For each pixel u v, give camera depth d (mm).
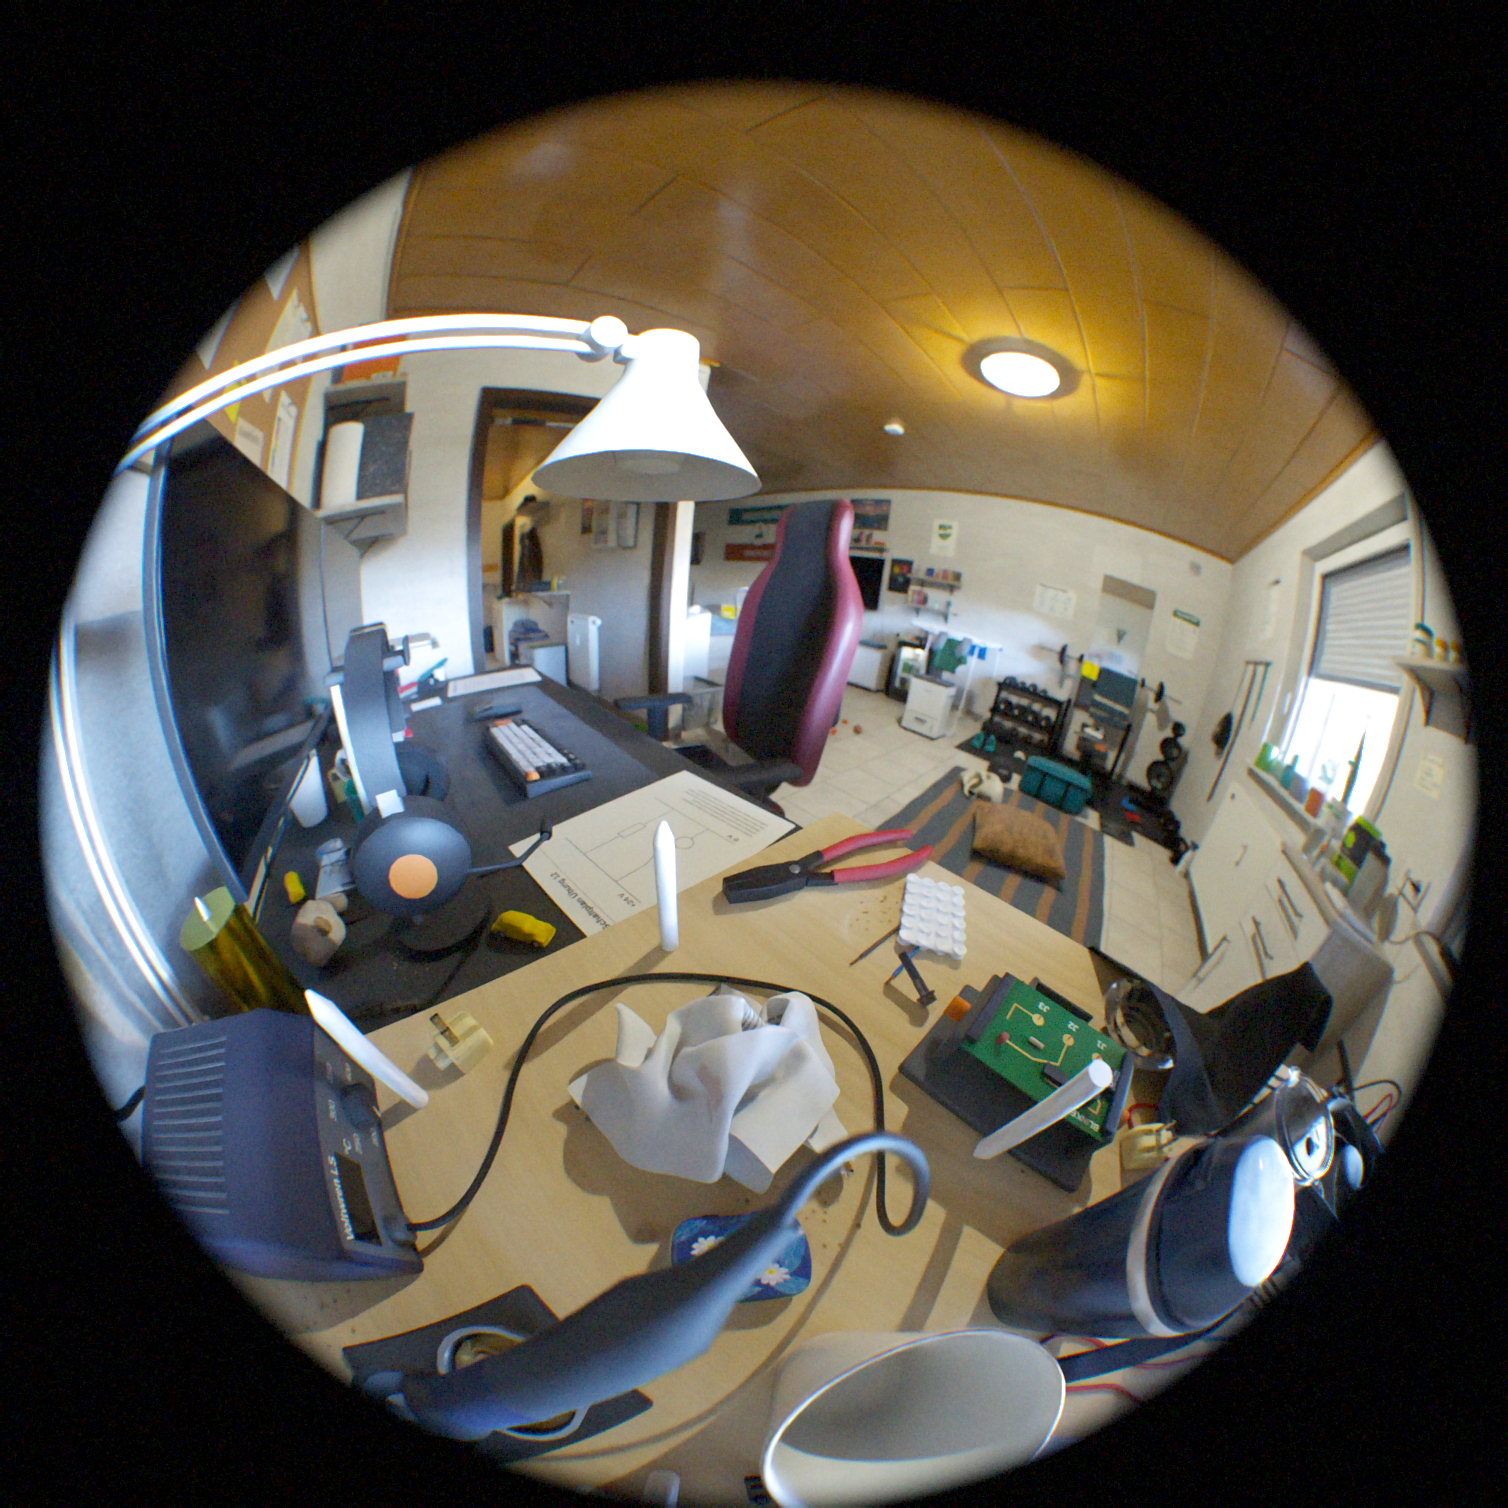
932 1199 127
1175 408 577
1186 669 2254
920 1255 100
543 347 108
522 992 218
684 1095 155
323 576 337
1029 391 1061
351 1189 52
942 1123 167
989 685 3843
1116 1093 123
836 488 4208
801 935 296
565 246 387
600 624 2859
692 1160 135
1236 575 1467
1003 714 3530
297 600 243
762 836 508
